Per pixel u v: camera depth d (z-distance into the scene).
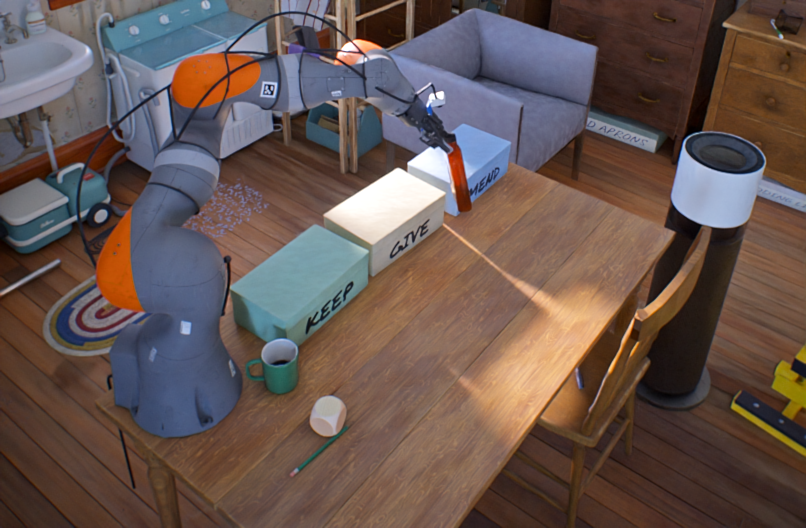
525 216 2.379
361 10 4.777
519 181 2.536
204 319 1.574
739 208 2.319
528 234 2.305
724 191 2.283
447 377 1.834
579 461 2.119
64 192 3.259
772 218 3.683
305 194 3.660
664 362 2.655
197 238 1.566
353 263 1.988
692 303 2.508
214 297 1.565
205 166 1.656
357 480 1.595
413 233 2.204
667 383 2.691
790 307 3.171
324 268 1.966
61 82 2.939
